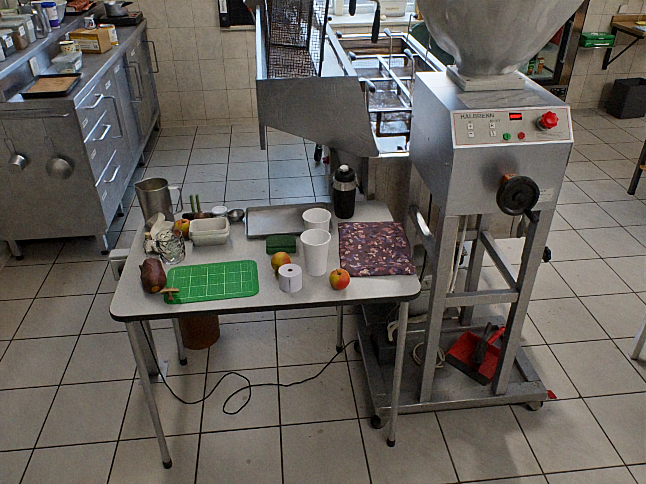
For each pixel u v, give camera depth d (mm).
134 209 3412
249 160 4028
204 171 3874
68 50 2995
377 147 1922
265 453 1911
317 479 1824
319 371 2238
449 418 2031
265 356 2313
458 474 1835
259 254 1688
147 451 1922
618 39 4619
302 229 1807
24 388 2177
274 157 4070
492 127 1403
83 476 1842
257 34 2273
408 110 2385
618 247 2997
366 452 1911
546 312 2540
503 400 1964
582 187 3610
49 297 2671
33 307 2605
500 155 1418
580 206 3393
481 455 1896
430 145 1593
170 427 2008
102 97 2780
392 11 4456
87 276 2813
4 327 2485
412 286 1543
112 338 2416
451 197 1474
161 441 1782
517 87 1544
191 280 1572
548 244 3029
